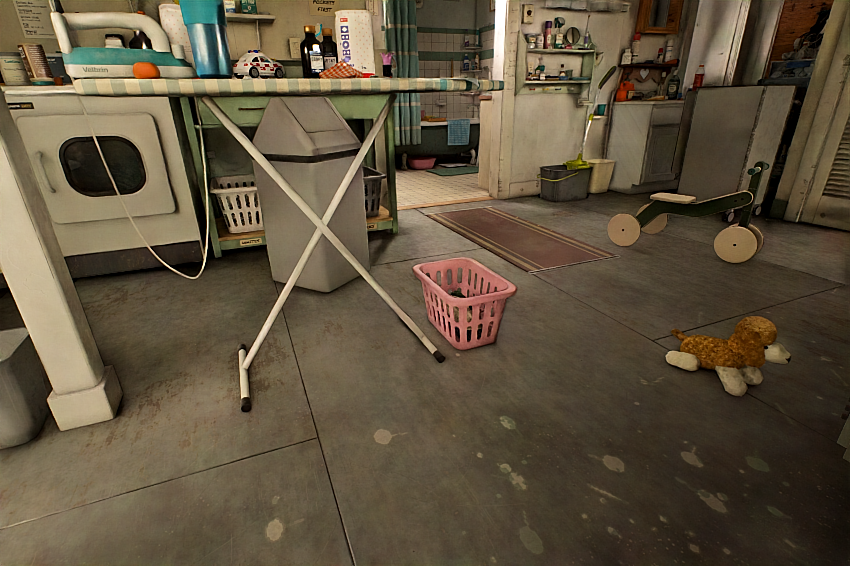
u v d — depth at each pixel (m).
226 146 2.918
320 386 1.386
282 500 0.991
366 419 1.238
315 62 1.223
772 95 2.786
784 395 1.301
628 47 3.858
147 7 2.425
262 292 2.081
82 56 0.963
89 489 1.030
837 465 1.054
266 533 0.916
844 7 2.611
